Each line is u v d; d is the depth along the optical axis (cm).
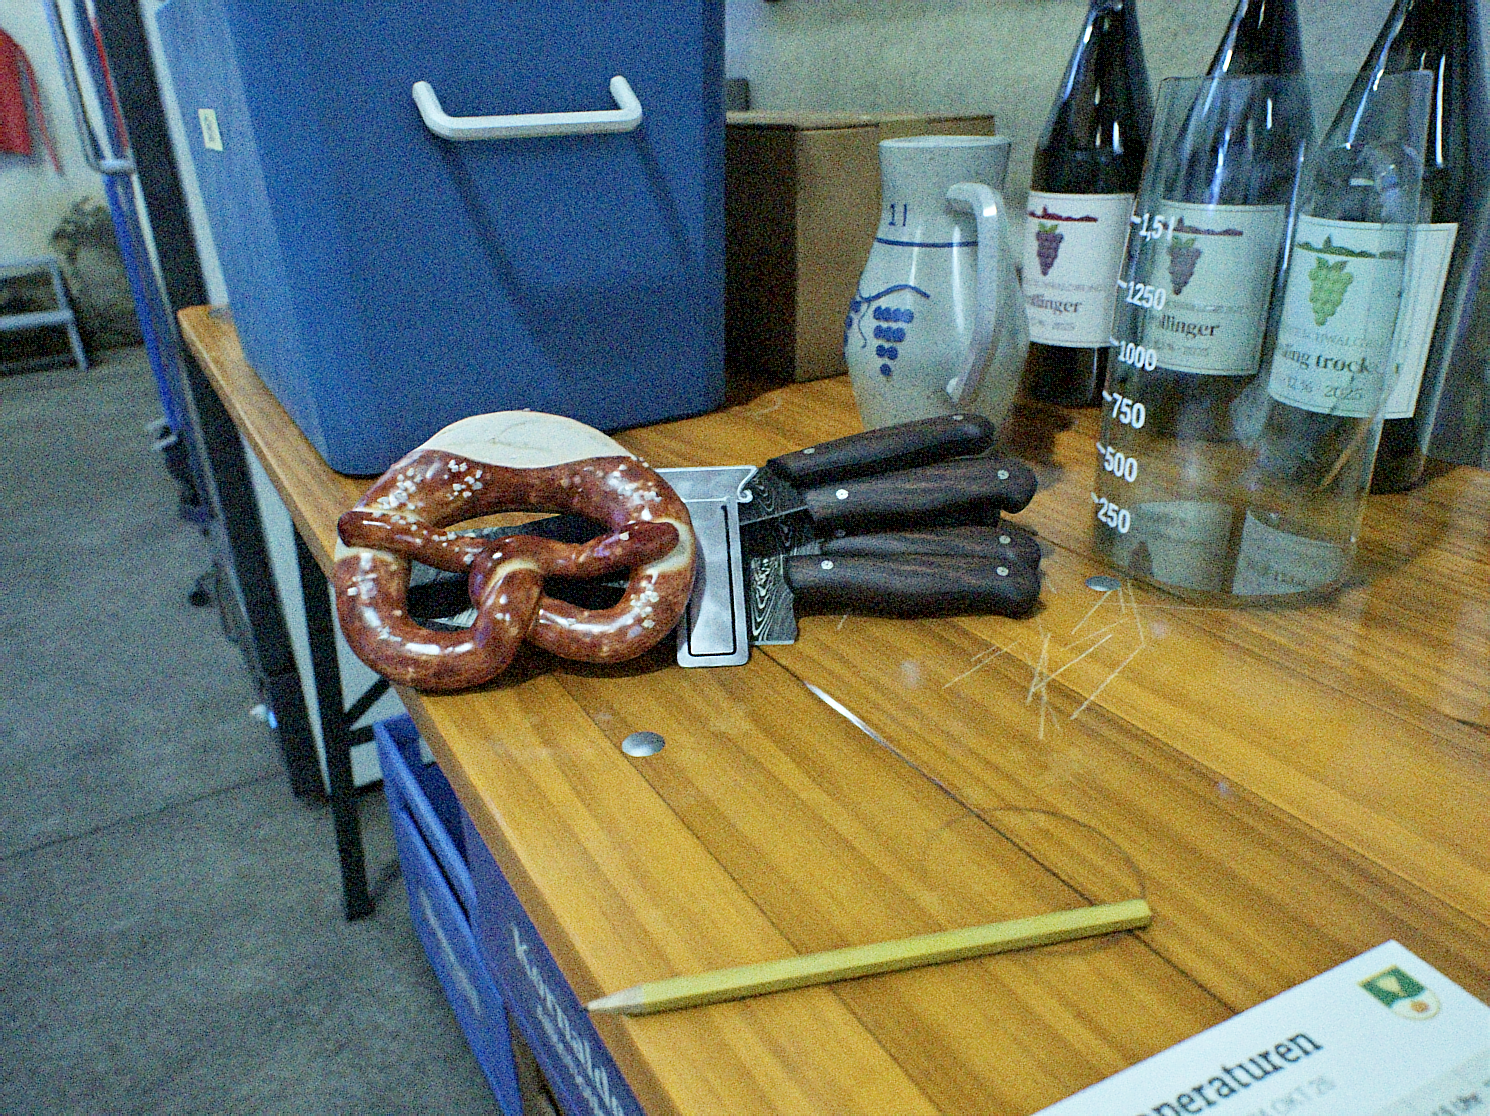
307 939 137.3
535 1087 91.4
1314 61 72.6
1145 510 58.3
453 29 59.1
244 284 81.3
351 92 57.7
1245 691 41.2
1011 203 98.6
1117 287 48.1
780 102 125.8
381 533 43.7
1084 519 57.3
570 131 61.7
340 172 58.8
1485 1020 26.2
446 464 45.7
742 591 45.8
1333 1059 25.3
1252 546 53.5
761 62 127.1
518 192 64.3
